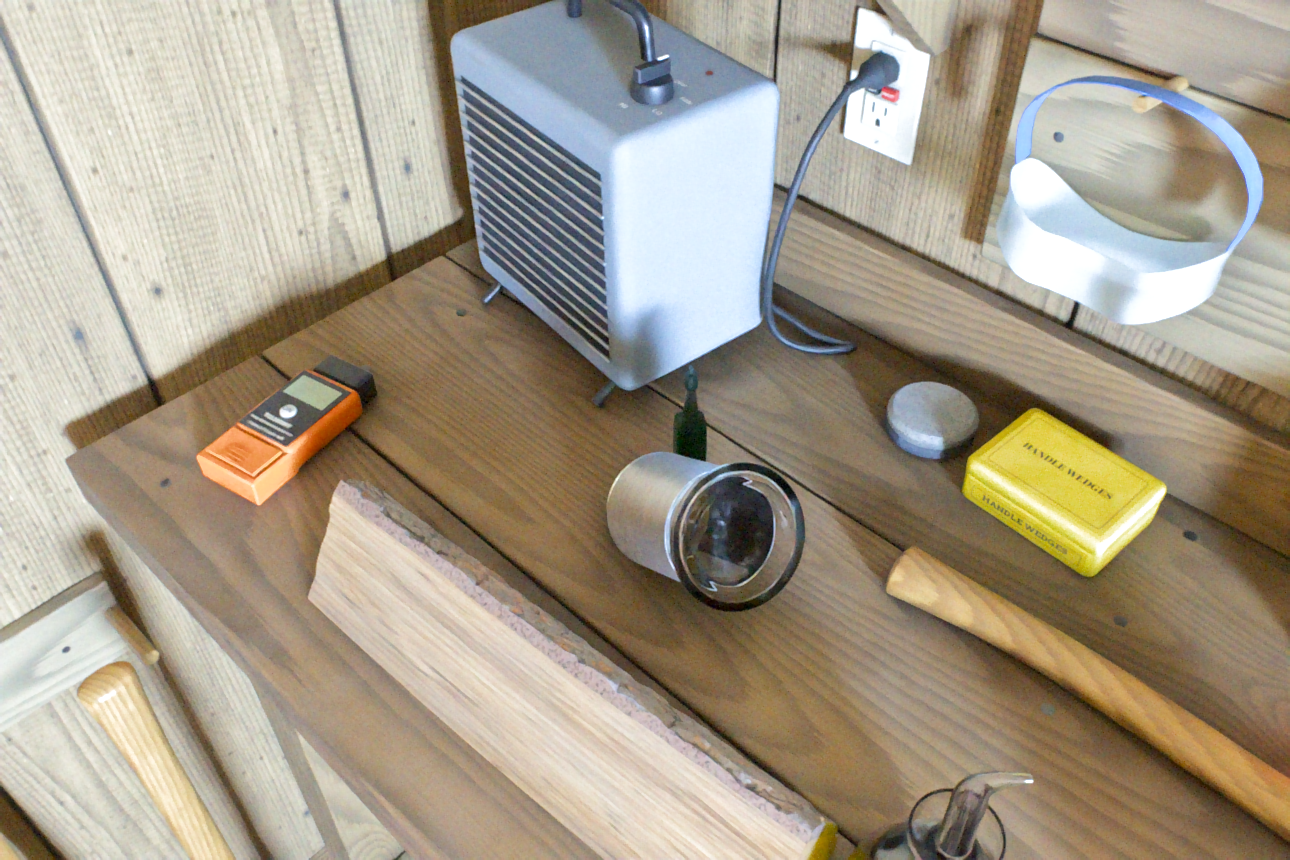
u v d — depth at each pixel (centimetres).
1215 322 80.6
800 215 102.8
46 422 96.9
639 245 85.2
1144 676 77.8
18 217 86.8
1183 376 87.0
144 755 93.5
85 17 83.2
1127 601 82.3
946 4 83.0
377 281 116.6
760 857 62.7
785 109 101.9
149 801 129.8
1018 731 74.8
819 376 100.3
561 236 91.1
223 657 127.2
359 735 75.0
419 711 76.3
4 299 89.1
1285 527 83.7
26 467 97.6
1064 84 73.4
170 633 119.4
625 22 92.8
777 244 93.1
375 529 77.8
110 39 85.3
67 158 87.4
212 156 96.1
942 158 92.5
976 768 72.9
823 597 82.8
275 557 86.0
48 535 102.6
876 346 103.2
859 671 78.2
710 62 87.6
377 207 112.9
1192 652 79.1
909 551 82.3
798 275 107.0
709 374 100.6
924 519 88.2
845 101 88.2
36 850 120.7
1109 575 84.1
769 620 81.4
